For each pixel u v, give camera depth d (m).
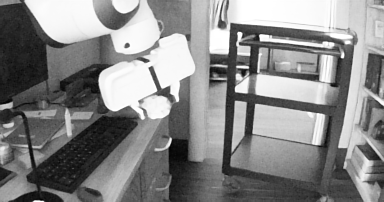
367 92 1.866
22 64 0.943
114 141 0.898
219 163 2.318
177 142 2.313
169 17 2.056
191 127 2.255
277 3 4.445
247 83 1.941
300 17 4.457
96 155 0.802
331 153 1.578
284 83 1.966
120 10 0.459
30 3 0.449
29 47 0.975
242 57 4.770
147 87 0.610
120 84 0.582
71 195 0.652
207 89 2.223
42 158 0.776
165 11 2.047
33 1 0.449
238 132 2.872
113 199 0.650
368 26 1.851
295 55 4.645
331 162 1.590
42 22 0.475
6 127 0.981
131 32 0.543
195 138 2.277
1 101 0.841
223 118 3.210
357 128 2.007
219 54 4.762
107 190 0.682
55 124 0.973
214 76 4.580
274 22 1.942
